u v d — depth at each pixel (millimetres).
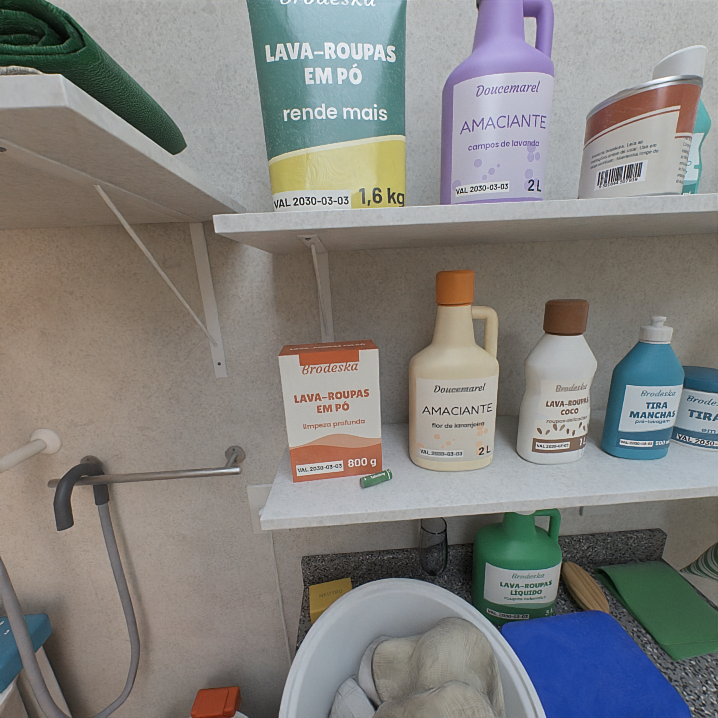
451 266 576
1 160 259
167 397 615
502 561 583
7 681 584
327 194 391
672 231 515
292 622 776
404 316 596
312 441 458
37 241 534
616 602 655
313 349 445
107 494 632
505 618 612
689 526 758
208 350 595
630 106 341
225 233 315
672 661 553
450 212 318
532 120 369
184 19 467
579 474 457
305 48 364
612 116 354
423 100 508
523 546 587
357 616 561
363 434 465
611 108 354
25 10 232
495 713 424
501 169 380
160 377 604
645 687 458
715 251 592
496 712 426
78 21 462
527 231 420
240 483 671
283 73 367
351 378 441
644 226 430
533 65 355
